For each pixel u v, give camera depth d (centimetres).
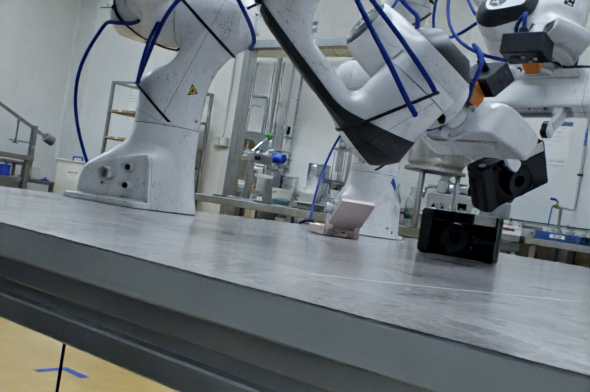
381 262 80.2
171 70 128.1
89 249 49.7
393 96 95.0
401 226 346.7
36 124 899.6
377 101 95.6
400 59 96.0
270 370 40.2
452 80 94.6
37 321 54.5
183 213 129.4
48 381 303.4
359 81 171.7
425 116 96.0
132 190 127.7
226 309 41.2
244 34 129.0
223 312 41.3
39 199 103.3
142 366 46.7
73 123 908.3
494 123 104.8
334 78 96.5
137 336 48.9
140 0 124.5
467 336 34.2
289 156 1289.2
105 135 765.4
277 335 38.7
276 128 1359.7
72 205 100.7
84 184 131.4
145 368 46.5
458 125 111.3
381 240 156.4
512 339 35.5
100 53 887.2
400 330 34.2
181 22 128.4
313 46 96.0
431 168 338.5
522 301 58.0
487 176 114.0
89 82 895.6
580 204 517.0
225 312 41.2
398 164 176.8
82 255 50.1
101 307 49.9
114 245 52.1
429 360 33.1
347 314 36.2
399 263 83.5
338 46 664.9
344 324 36.1
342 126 97.4
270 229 123.5
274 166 1333.9
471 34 582.1
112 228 68.6
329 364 37.7
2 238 56.8
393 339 34.3
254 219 166.1
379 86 96.1
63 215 76.5
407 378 33.7
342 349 36.1
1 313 57.7
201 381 43.3
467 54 582.6
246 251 65.8
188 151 130.7
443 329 35.3
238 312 40.6
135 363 47.2
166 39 131.4
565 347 35.6
